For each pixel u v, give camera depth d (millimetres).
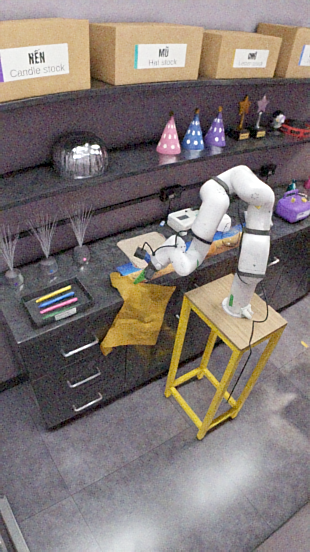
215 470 1860
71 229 1644
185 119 1550
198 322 1992
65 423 2037
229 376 1466
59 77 932
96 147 1192
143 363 1959
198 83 1168
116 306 1473
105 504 1725
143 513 1698
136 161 1362
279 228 1909
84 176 1235
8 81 869
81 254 1604
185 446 1958
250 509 1709
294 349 2461
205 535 1622
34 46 839
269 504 1724
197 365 2351
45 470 1837
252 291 1358
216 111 1606
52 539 1591
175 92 1422
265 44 1202
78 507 1708
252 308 1480
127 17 1102
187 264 1234
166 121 1506
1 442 1934
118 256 1672
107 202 1651
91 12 1035
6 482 1776
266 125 1845
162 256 1290
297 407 2134
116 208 1687
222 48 1124
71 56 906
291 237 1942
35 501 1717
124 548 1576
